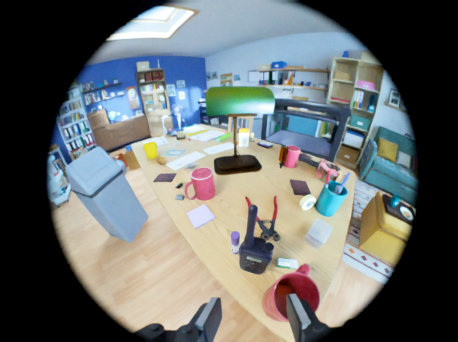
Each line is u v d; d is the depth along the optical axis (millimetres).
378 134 1588
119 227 869
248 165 617
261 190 508
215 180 569
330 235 325
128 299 602
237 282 248
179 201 463
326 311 542
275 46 2291
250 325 551
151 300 637
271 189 511
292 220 383
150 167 683
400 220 582
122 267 794
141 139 3728
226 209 431
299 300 69
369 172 1520
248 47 2722
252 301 213
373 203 904
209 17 1418
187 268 867
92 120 2287
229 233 356
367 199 1356
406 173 1084
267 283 242
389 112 1384
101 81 2185
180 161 727
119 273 747
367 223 867
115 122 2786
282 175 592
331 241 308
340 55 1549
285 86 2430
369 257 766
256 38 2335
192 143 978
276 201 456
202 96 4605
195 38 2218
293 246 312
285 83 2405
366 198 1374
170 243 1037
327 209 365
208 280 801
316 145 1126
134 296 632
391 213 631
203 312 63
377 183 1462
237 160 659
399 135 1293
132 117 3091
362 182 1671
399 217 583
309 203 414
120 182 894
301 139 1260
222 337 492
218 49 3118
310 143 1167
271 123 2901
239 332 518
